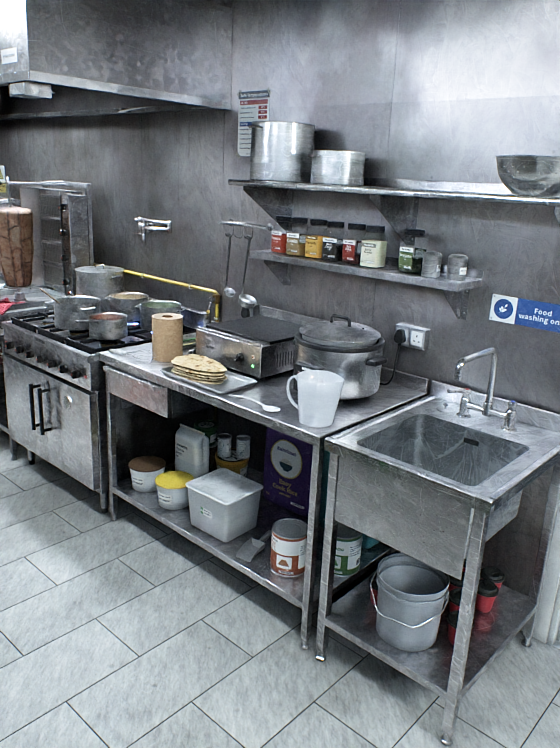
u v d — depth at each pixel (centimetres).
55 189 405.7
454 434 238.2
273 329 292.1
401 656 216.9
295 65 287.4
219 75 308.8
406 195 224.4
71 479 370.6
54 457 345.5
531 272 233.3
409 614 214.2
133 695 220.7
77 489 359.5
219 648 244.5
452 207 249.3
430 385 270.8
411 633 216.6
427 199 255.9
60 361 322.8
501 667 241.9
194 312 355.0
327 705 220.5
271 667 236.3
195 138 340.2
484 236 242.8
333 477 218.2
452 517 188.9
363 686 229.6
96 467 320.9
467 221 246.3
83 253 396.1
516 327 240.9
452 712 202.3
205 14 295.0
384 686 230.0
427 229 258.3
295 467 299.6
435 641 224.8
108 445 317.5
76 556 297.7
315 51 278.8
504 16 223.2
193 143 342.0
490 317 246.8
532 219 229.6
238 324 298.5
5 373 374.2
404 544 202.8
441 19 238.5
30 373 346.4
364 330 251.6
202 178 342.3
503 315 243.2
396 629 218.0
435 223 255.5
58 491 356.2
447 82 241.4
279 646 247.1
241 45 306.7
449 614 224.4
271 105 301.0
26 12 237.1
